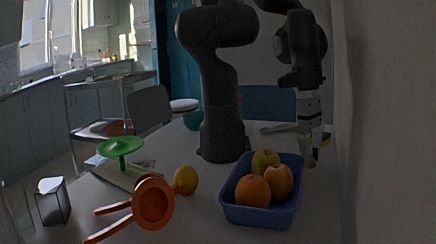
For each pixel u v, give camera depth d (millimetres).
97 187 674
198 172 733
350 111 655
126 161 808
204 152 805
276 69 1666
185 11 722
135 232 497
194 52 734
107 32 4458
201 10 708
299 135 662
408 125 165
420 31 119
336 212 487
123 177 707
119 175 722
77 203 593
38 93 2632
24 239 408
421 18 115
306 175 654
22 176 2401
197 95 3383
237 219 490
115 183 675
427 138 115
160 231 500
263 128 1019
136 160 837
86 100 3461
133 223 526
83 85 1790
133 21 4137
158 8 3405
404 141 177
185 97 3465
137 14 4095
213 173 720
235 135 773
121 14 4257
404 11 147
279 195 534
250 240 458
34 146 2586
